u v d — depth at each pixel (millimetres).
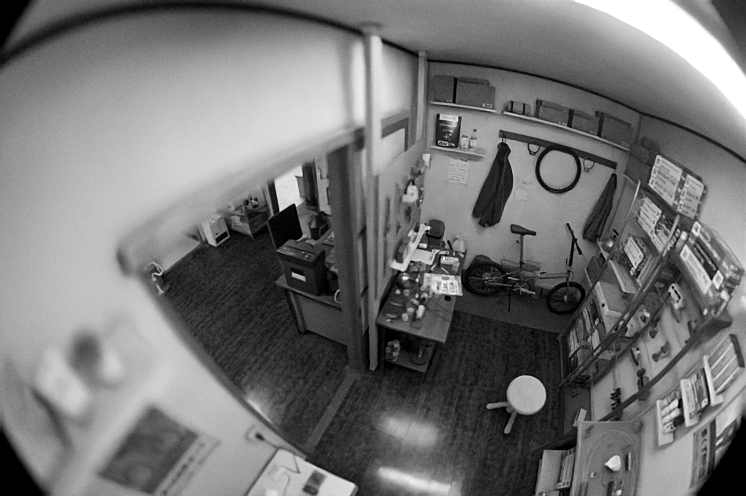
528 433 1402
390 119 1346
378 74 915
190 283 2904
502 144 2077
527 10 386
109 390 213
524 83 1755
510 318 2437
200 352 541
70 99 159
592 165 1784
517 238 2561
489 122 2095
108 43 177
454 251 2243
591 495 462
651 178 998
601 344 1292
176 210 425
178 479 401
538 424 1444
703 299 407
